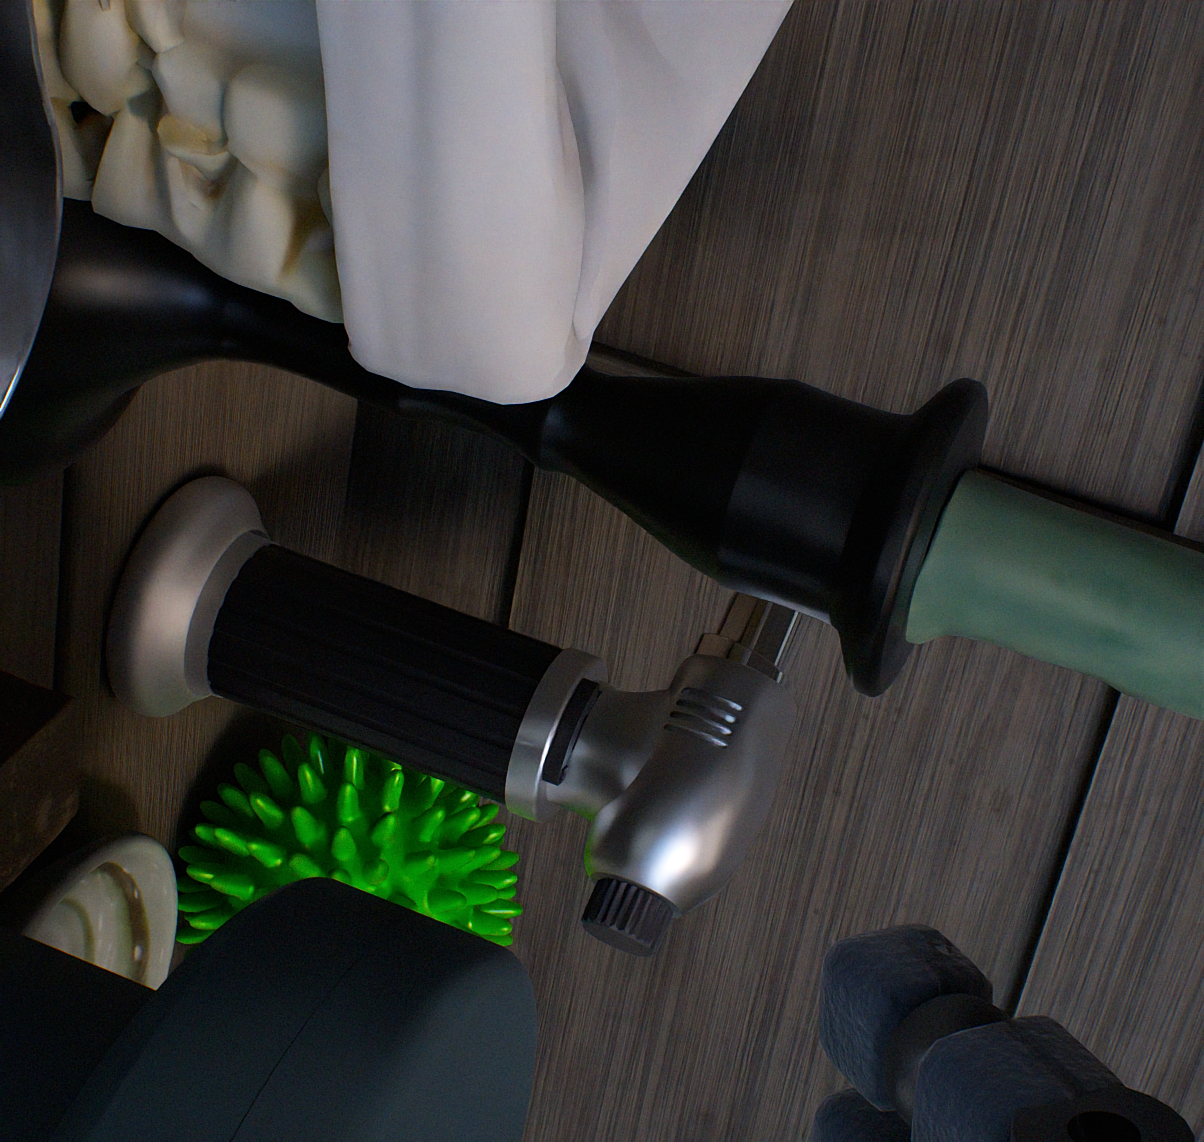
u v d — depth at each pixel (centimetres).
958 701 65.6
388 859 61.0
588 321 32.4
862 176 59.7
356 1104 32.1
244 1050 32.5
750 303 62.2
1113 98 56.8
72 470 51.9
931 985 25.0
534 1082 77.0
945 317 60.6
